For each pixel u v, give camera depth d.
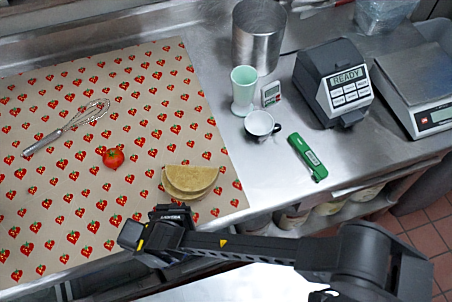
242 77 1.083
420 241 1.861
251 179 1.039
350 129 1.124
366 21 1.361
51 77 1.221
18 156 1.072
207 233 0.667
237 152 1.082
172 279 1.503
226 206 0.998
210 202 1.004
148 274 1.344
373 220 1.871
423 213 1.935
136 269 1.458
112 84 1.207
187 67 1.245
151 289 1.484
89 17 1.219
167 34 1.323
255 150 1.086
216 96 1.185
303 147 1.070
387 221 1.913
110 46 1.293
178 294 0.984
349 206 1.664
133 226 0.795
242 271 1.014
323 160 1.070
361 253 0.463
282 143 1.098
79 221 0.975
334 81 1.040
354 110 1.098
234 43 1.157
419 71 1.122
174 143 1.096
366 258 0.459
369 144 1.098
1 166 1.056
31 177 1.039
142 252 0.735
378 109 1.162
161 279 1.503
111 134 1.111
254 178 1.041
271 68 1.211
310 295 0.831
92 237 0.954
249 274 1.011
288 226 1.551
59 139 1.101
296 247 0.541
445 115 1.093
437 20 1.559
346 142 1.101
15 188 1.022
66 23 1.205
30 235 0.956
